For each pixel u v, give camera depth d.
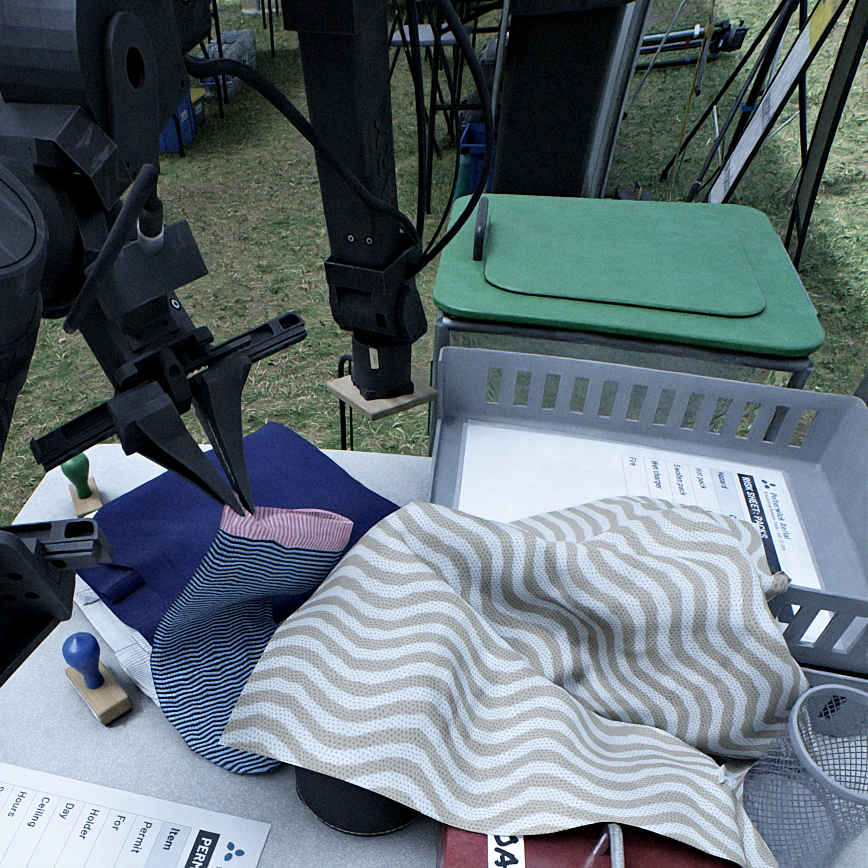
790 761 0.450
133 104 0.296
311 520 0.412
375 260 0.554
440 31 2.444
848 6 4.434
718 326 0.658
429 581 0.398
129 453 0.402
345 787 0.412
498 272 0.723
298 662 0.385
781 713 0.407
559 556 0.397
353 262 0.565
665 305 0.675
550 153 2.208
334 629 0.394
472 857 0.359
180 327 0.350
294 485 0.615
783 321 0.663
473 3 5.446
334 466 0.617
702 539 0.387
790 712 0.379
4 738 0.517
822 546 0.485
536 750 0.380
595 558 0.393
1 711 0.530
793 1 2.462
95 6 0.272
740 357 0.665
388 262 0.565
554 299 0.694
